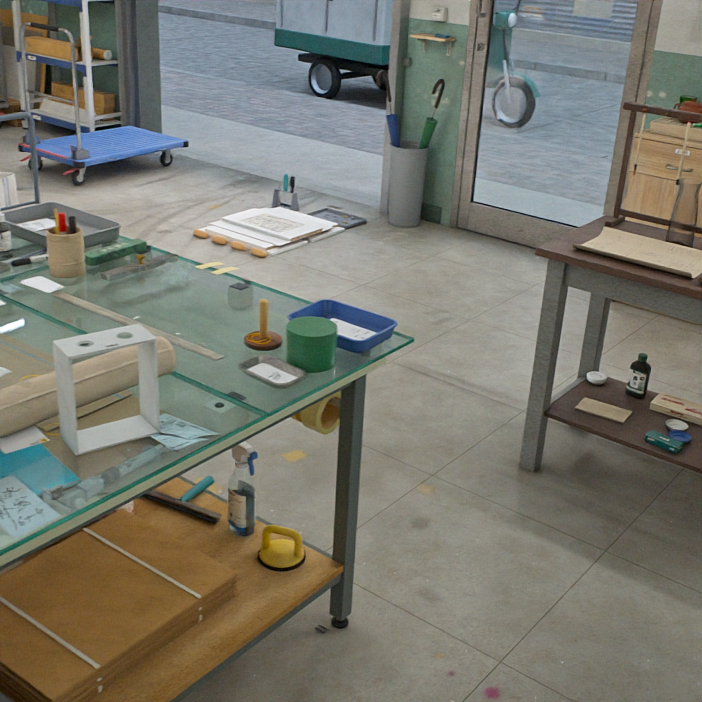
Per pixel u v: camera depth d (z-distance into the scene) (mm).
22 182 5983
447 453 3280
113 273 2339
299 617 2496
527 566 2737
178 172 6376
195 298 2417
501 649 2426
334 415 2312
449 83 5313
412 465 3198
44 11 7254
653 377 3900
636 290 2796
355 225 5506
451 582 2656
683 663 2412
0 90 7701
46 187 5911
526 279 4860
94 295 2244
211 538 2449
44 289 2258
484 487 3099
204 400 1935
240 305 2364
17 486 1599
